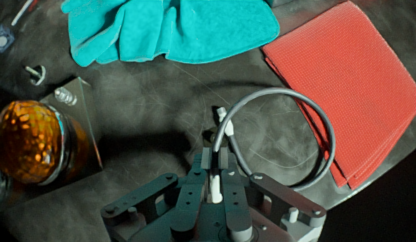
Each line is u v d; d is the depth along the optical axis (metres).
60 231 0.240
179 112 0.258
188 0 0.287
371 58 0.244
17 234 0.243
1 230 0.246
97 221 0.240
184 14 0.260
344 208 1.071
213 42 0.270
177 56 0.270
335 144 0.221
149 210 0.141
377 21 0.260
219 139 0.197
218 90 0.259
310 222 0.116
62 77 0.286
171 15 0.269
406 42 0.249
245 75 0.260
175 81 0.267
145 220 0.139
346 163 0.221
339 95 0.238
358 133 0.226
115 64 0.280
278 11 0.275
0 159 0.170
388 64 0.239
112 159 0.254
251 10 0.276
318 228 0.116
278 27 0.266
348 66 0.245
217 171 0.202
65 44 0.299
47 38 0.307
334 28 0.253
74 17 0.305
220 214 0.125
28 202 0.233
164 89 0.266
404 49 0.247
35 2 0.336
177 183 0.158
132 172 0.249
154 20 0.264
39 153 0.190
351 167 0.220
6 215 0.251
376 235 1.003
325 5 0.272
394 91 0.230
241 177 0.166
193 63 0.269
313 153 0.235
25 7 0.318
